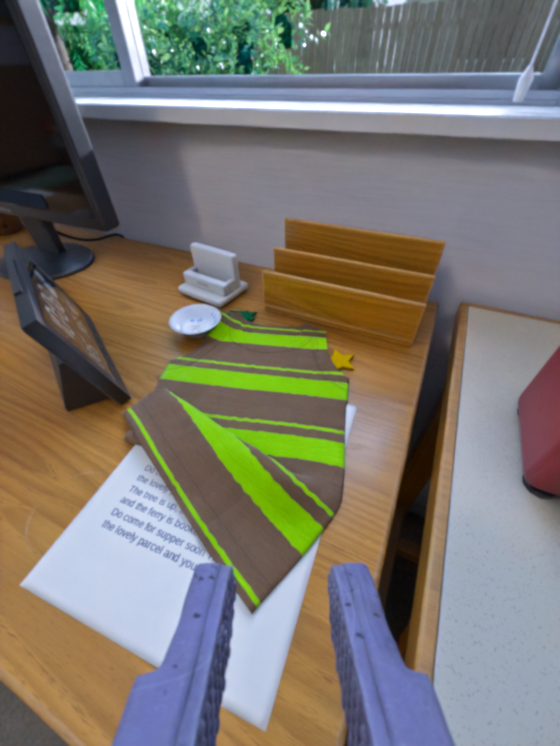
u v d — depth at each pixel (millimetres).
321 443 337
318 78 515
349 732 71
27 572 259
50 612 240
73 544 273
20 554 268
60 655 222
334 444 335
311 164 495
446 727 57
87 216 504
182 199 637
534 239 437
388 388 397
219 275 545
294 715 200
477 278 500
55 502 300
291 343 457
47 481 315
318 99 506
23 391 403
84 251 680
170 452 319
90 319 498
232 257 505
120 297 563
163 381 406
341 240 478
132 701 61
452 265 503
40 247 663
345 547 268
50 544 274
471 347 435
